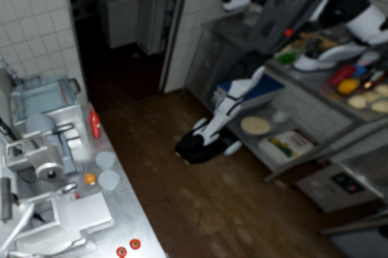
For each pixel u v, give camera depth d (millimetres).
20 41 1620
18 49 1666
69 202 669
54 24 1590
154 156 2197
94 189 1038
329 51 1156
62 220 542
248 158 2036
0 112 1092
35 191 1077
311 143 1683
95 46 3777
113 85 3019
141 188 2000
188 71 2354
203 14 1896
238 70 1207
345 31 1379
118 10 3087
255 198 1800
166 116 2515
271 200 1773
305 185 1675
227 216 1744
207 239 1661
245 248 1590
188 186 1948
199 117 2434
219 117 1720
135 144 2325
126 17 3209
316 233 1585
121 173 1072
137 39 3467
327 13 891
